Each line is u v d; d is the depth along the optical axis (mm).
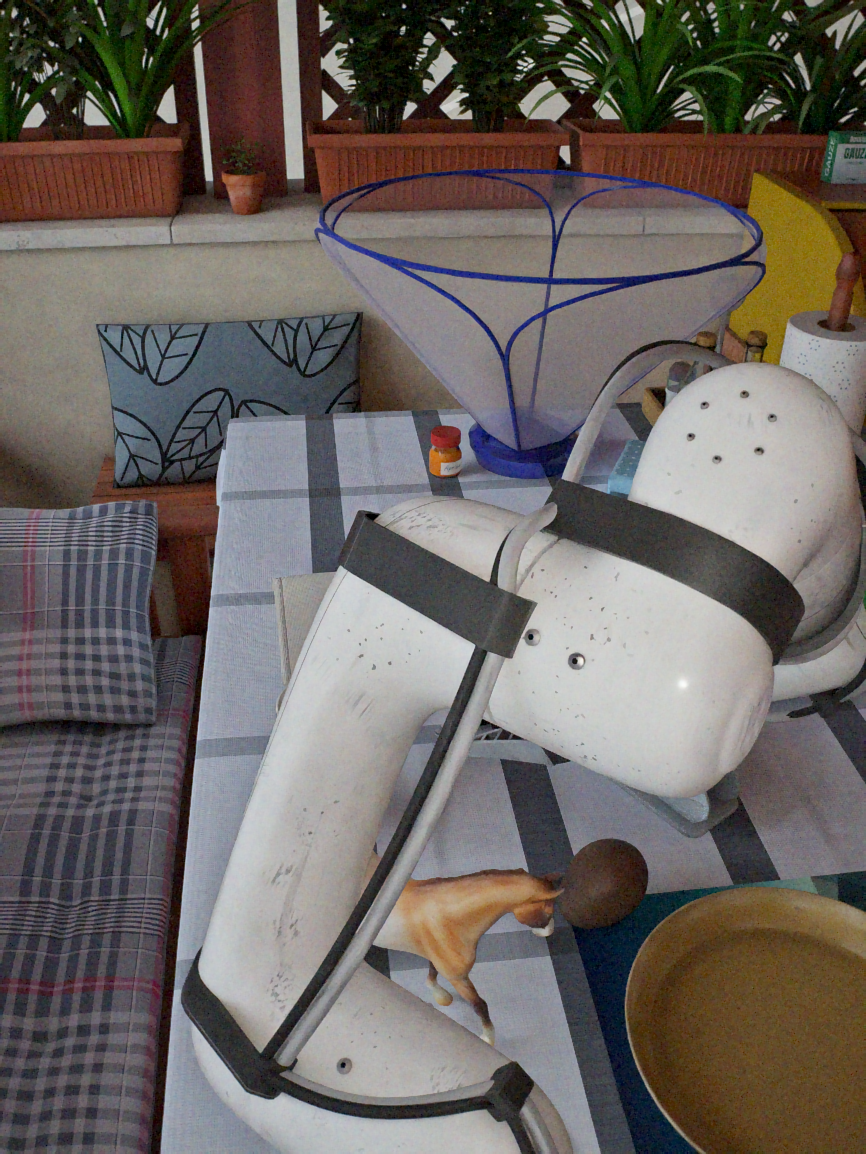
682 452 358
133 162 1886
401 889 363
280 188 2094
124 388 1979
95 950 1115
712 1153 617
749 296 2037
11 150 1835
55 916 1161
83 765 1352
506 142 1938
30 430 2112
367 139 1904
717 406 361
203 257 1966
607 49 1941
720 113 2023
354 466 1412
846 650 537
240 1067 386
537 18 1985
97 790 1326
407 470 1403
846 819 871
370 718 403
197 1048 416
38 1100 967
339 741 402
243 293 2014
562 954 756
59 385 2068
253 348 1981
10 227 1898
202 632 1689
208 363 1968
